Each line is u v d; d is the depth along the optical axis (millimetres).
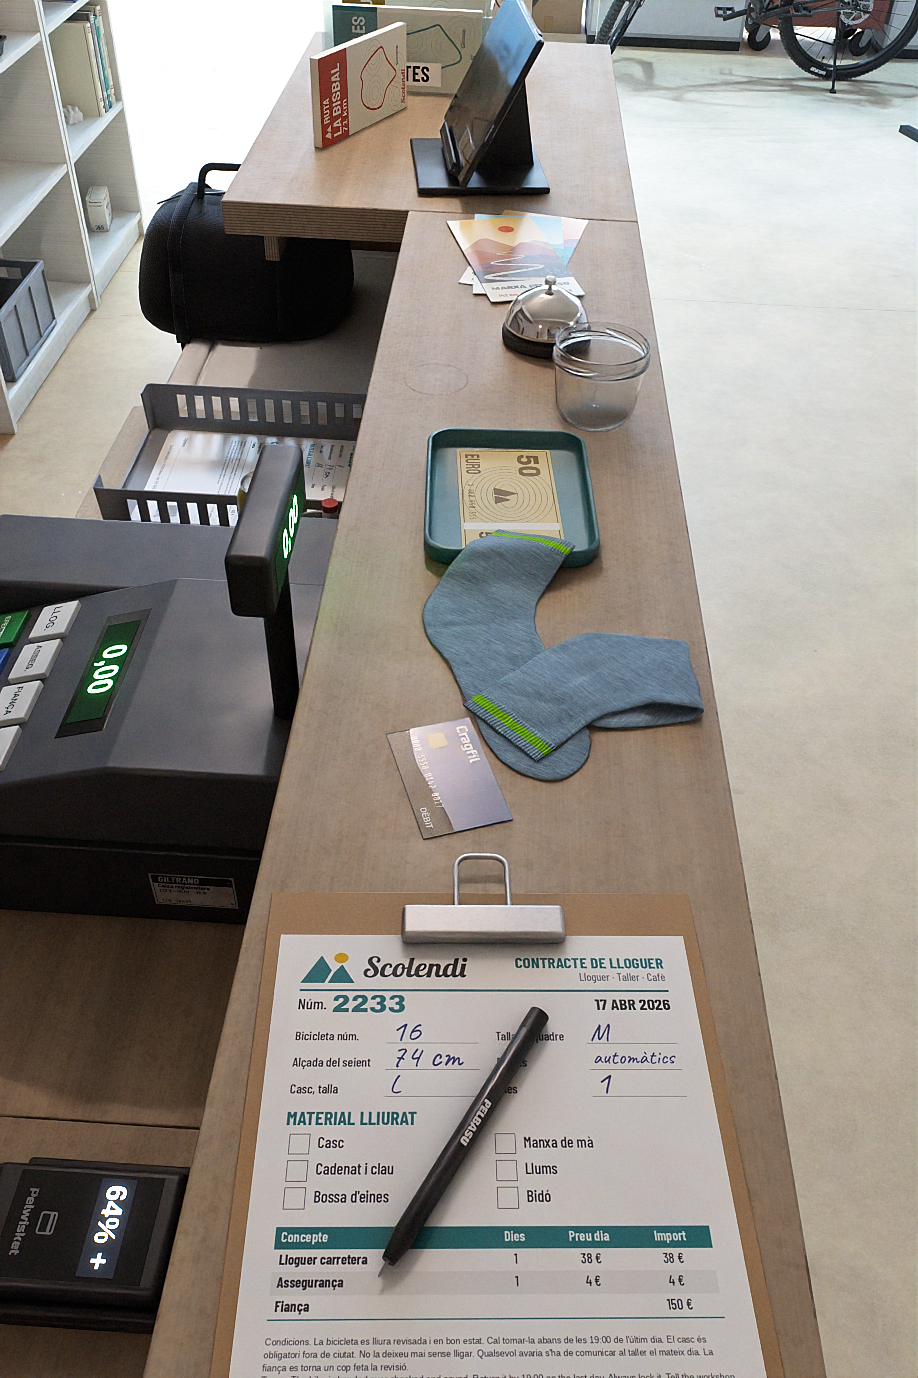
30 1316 715
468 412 978
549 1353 443
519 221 1286
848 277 4028
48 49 3176
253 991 560
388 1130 507
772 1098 527
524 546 807
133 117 5081
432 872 617
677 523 865
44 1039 882
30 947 942
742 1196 490
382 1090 520
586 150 1478
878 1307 1542
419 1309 453
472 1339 446
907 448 3186
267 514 734
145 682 906
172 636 948
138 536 1086
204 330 1746
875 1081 1783
